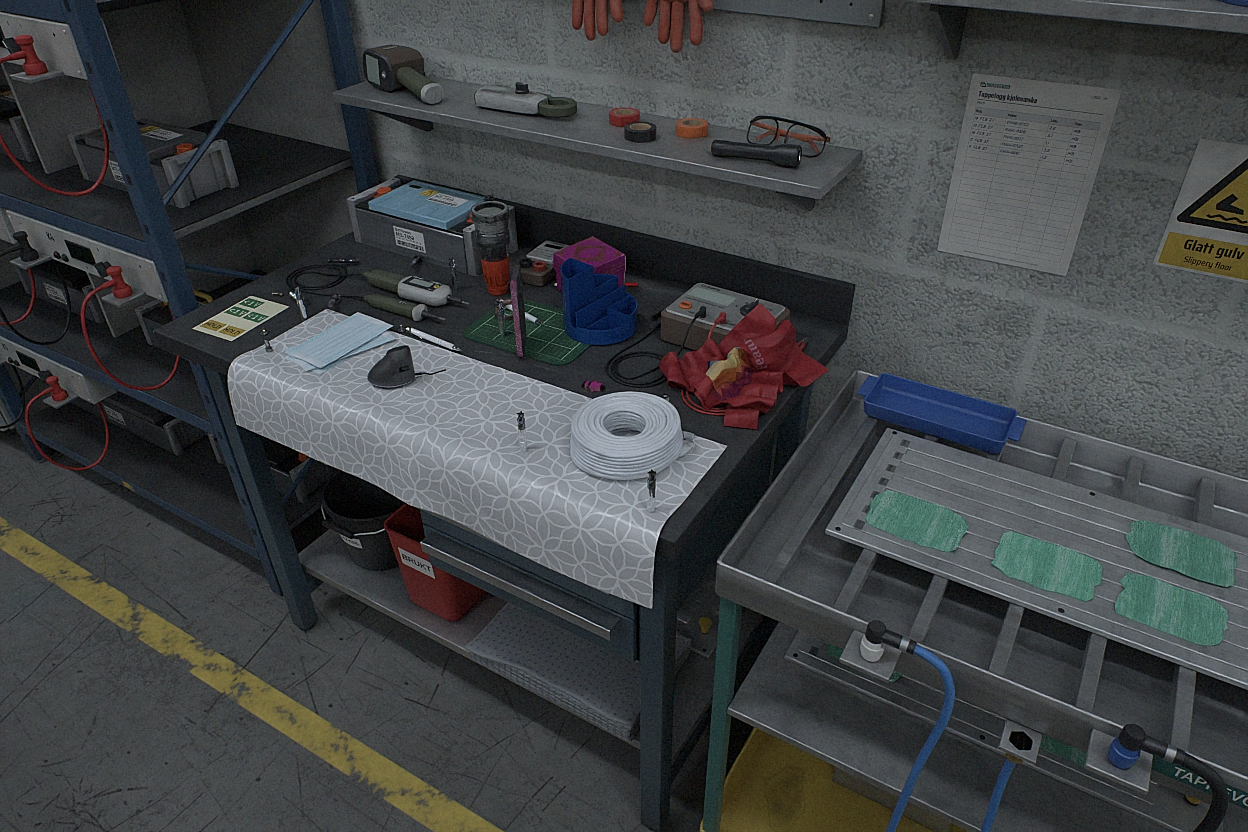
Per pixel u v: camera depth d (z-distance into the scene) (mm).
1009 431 1332
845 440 1443
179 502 2368
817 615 1094
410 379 1506
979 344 1584
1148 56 1233
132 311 2310
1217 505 1300
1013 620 1073
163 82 2198
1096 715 950
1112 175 1333
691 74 1608
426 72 1932
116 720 2003
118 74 1544
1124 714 1017
